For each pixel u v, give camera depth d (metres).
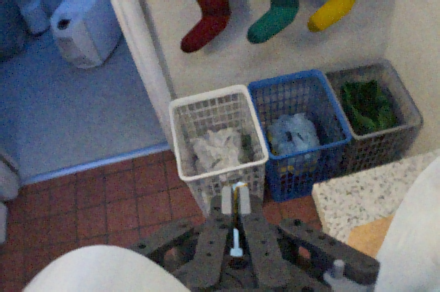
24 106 2.125
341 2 1.087
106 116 1.973
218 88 1.438
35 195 1.774
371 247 0.559
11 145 1.976
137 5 1.036
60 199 1.742
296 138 1.413
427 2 0.957
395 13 1.216
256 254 0.151
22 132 2.014
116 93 2.050
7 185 1.700
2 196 1.742
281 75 1.439
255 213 0.195
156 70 1.274
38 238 1.646
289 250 0.181
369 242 0.564
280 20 1.109
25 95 2.177
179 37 1.195
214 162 1.407
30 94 2.173
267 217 1.562
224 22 1.123
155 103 1.423
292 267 0.151
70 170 1.820
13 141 1.990
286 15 1.096
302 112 1.598
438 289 0.444
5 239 1.635
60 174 1.819
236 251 0.324
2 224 1.644
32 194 1.780
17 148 1.957
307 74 1.410
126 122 1.930
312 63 1.410
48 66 2.285
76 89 2.120
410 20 1.122
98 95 2.064
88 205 1.705
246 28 1.213
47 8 2.535
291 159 1.401
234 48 1.280
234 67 1.359
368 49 1.386
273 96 1.539
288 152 1.399
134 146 1.843
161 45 1.208
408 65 1.248
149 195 1.691
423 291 0.462
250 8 1.144
